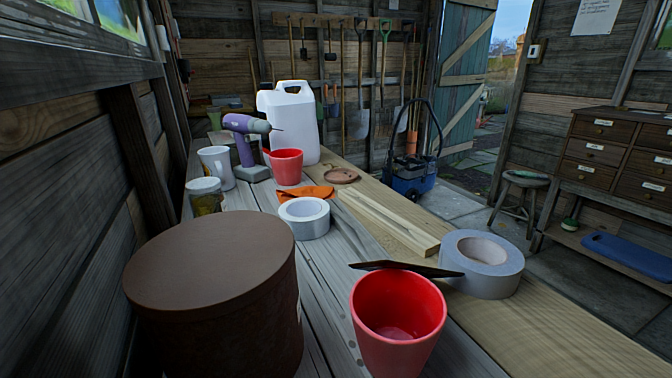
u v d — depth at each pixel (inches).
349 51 101.43
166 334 8.90
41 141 11.11
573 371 12.60
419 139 127.00
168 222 23.09
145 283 9.31
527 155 83.87
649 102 58.05
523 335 14.36
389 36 105.97
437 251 20.82
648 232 62.17
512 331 14.59
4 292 7.79
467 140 140.81
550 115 75.88
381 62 104.53
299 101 35.23
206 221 13.04
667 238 59.50
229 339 9.30
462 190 109.53
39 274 9.39
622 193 53.69
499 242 18.72
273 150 33.60
